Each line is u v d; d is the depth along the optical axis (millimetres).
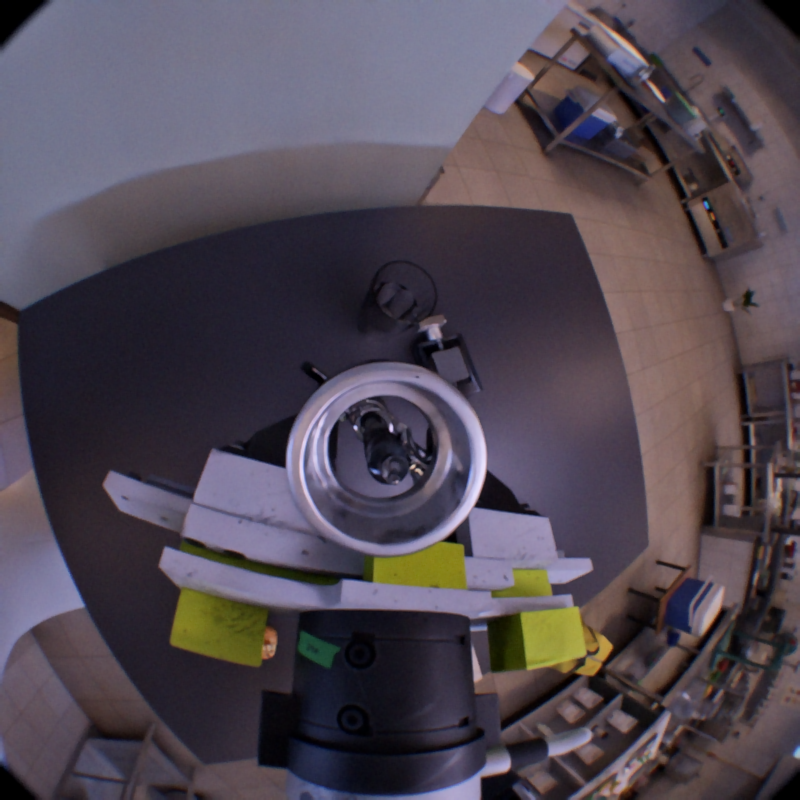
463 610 80
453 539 123
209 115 376
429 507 72
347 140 571
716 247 2650
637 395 2022
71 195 357
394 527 69
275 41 276
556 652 84
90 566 314
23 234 342
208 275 410
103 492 337
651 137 3053
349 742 51
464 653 77
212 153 472
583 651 86
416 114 529
